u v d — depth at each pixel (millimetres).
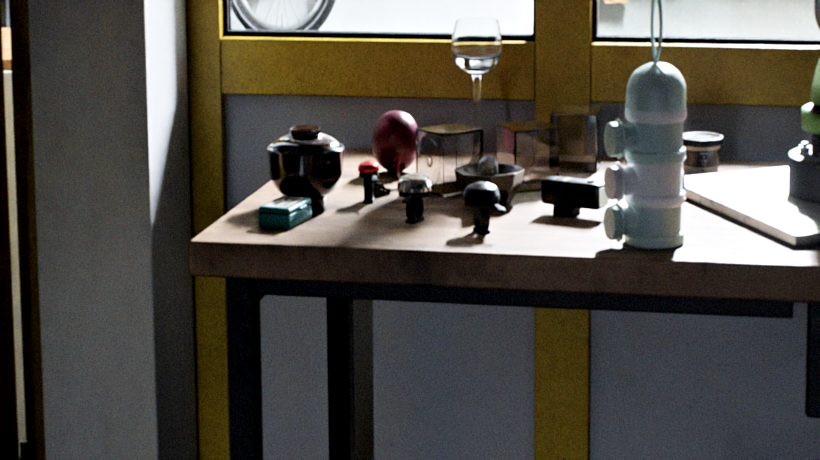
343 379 3343
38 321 3629
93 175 3316
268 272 2686
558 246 2643
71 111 3308
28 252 3613
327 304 3329
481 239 2689
